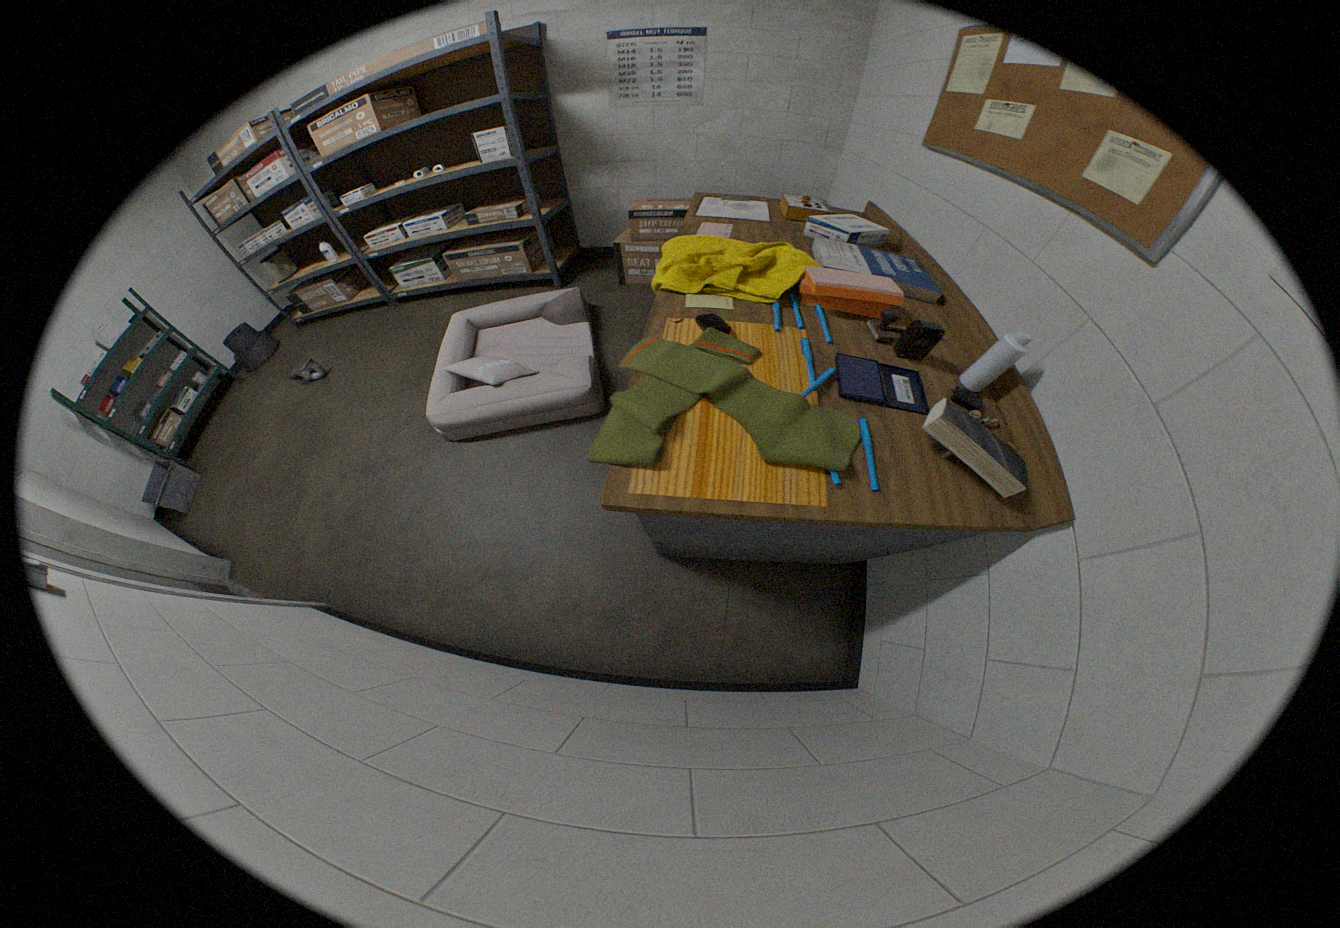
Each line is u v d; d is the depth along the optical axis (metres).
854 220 0.712
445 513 1.186
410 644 0.869
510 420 1.272
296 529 1.125
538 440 1.318
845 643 1.015
